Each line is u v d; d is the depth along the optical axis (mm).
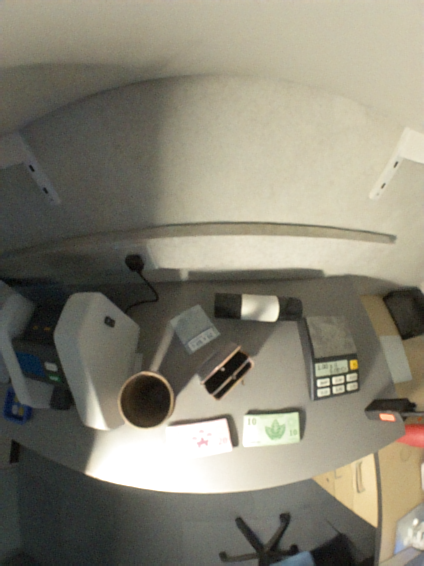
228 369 317
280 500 609
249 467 246
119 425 265
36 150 165
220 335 423
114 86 121
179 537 464
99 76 77
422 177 195
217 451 263
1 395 271
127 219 322
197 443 273
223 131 196
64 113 137
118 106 151
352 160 211
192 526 521
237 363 318
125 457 250
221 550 407
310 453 250
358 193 264
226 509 597
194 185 272
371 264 398
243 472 240
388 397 291
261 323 441
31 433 237
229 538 465
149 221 332
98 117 157
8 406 248
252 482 226
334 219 327
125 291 505
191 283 520
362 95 95
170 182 264
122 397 256
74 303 237
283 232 328
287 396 330
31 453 638
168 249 346
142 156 219
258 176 258
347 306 462
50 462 642
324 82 99
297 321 424
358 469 352
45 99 76
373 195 249
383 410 231
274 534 430
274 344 405
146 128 184
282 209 315
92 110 146
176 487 221
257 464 249
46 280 491
